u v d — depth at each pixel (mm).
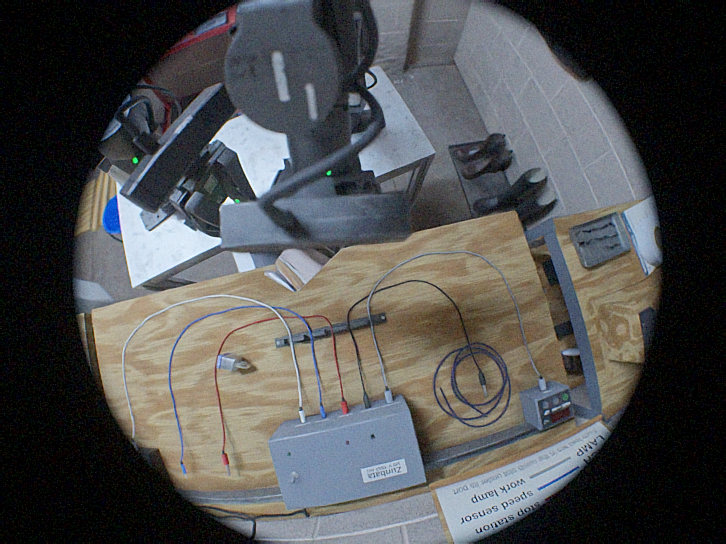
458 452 554
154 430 578
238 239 158
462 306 649
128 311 636
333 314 643
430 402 605
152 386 600
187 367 613
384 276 657
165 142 177
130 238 647
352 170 230
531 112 1322
